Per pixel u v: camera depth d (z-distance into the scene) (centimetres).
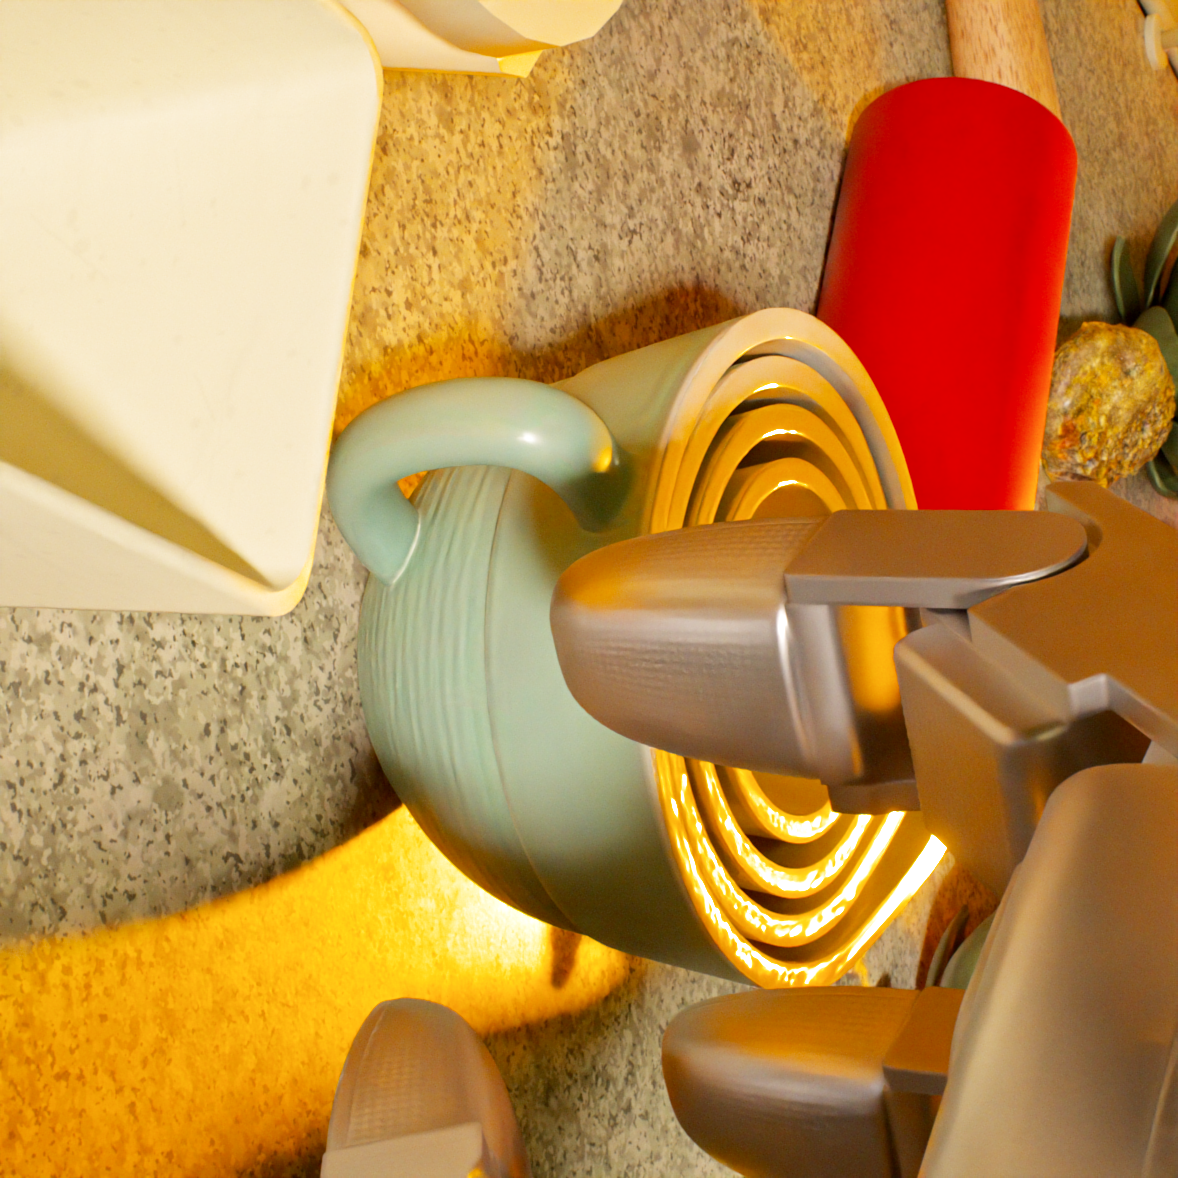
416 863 38.8
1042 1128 14.3
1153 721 18.1
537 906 35.1
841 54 56.6
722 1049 25.4
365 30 24.0
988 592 20.7
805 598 21.7
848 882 37.0
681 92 48.8
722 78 50.6
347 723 37.2
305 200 24.0
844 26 56.8
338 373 23.3
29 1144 30.4
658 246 47.5
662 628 22.6
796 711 22.1
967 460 48.8
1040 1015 15.0
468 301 41.1
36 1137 30.6
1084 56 74.4
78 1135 31.3
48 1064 30.8
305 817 36.1
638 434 32.4
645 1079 45.3
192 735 33.9
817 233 54.7
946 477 48.5
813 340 36.2
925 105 53.3
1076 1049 14.6
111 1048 32.0
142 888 32.7
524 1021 41.5
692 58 49.4
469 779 33.7
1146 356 66.5
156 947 32.9
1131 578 20.1
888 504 39.3
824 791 36.6
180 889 33.4
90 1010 31.6
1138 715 18.4
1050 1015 15.0
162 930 33.0
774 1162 25.3
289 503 22.9
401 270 39.3
